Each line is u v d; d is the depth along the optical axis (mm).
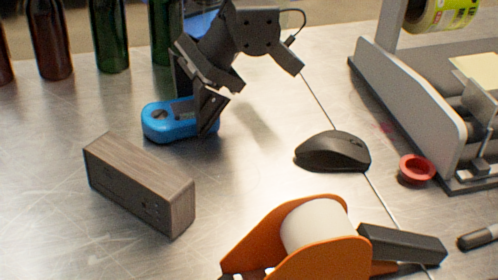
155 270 661
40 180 763
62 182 762
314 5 2988
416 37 1092
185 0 1239
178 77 841
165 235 695
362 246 574
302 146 799
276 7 685
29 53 2534
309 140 796
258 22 688
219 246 691
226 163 803
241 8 679
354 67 989
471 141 771
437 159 784
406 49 1034
